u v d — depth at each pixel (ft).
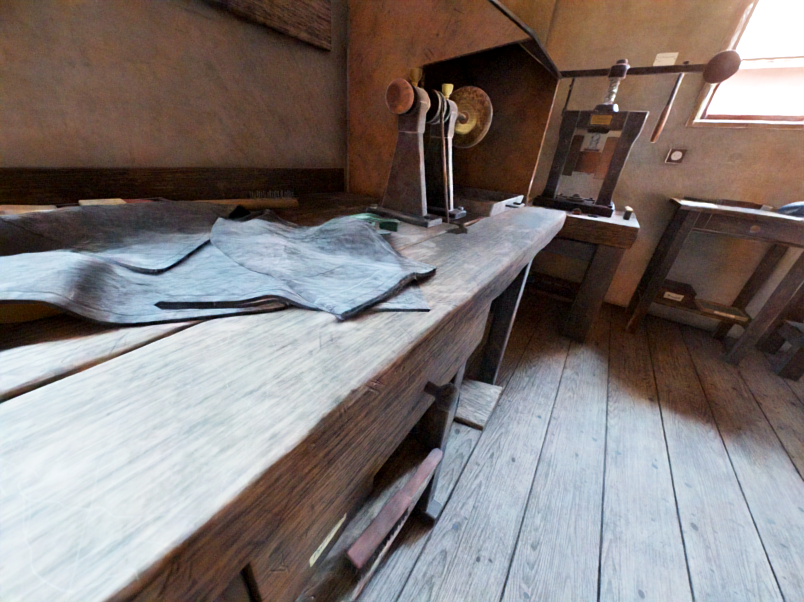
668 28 5.856
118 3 1.487
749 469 3.766
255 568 0.597
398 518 1.825
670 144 6.375
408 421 1.103
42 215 0.992
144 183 1.715
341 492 0.815
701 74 5.818
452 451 3.650
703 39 5.662
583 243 5.595
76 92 1.467
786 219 4.778
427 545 2.759
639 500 3.298
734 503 3.355
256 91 2.140
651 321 7.257
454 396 1.071
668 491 3.419
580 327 6.019
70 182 1.479
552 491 3.307
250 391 0.578
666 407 4.639
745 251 6.286
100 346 0.657
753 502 3.384
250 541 0.457
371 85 2.498
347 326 0.811
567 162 5.893
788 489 3.564
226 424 0.508
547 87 2.733
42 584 0.316
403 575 2.551
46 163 1.460
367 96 2.553
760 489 3.534
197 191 1.948
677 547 2.914
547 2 6.224
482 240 1.756
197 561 0.380
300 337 0.748
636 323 6.522
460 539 2.824
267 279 0.926
